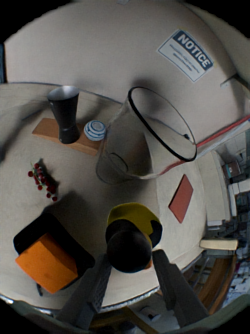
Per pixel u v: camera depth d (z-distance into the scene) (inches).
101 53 7.04
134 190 8.62
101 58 7.74
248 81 3.95
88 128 5.80
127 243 2.36
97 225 6.21
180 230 9.94
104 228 6.36
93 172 7.32
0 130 3.74
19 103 4.98
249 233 98.17
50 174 5.67
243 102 9.55
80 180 6.65
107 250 2.44
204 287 11.17
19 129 4.88
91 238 5.69
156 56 7.53
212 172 26.66
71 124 5.07
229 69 5.38
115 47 6.43
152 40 5.34
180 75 9.69
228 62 4.37
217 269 13.93
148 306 25.68
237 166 19.86
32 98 5.85
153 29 3.74
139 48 6.62
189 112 16.26
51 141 6.25
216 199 24.04
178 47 5.58
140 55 7.60
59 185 5.80
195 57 6.23
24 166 4.75
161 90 12.72
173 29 3.15
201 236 12.01
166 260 2.27
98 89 12.40
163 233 8.50
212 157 27.07
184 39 4.15
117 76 10.64
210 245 9.80
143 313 20.22
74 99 3.70
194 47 4.80
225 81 7.64
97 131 5.97
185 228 10.49
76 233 5.34
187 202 11.65
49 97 3.37
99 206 6.74
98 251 5.54
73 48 5.40
